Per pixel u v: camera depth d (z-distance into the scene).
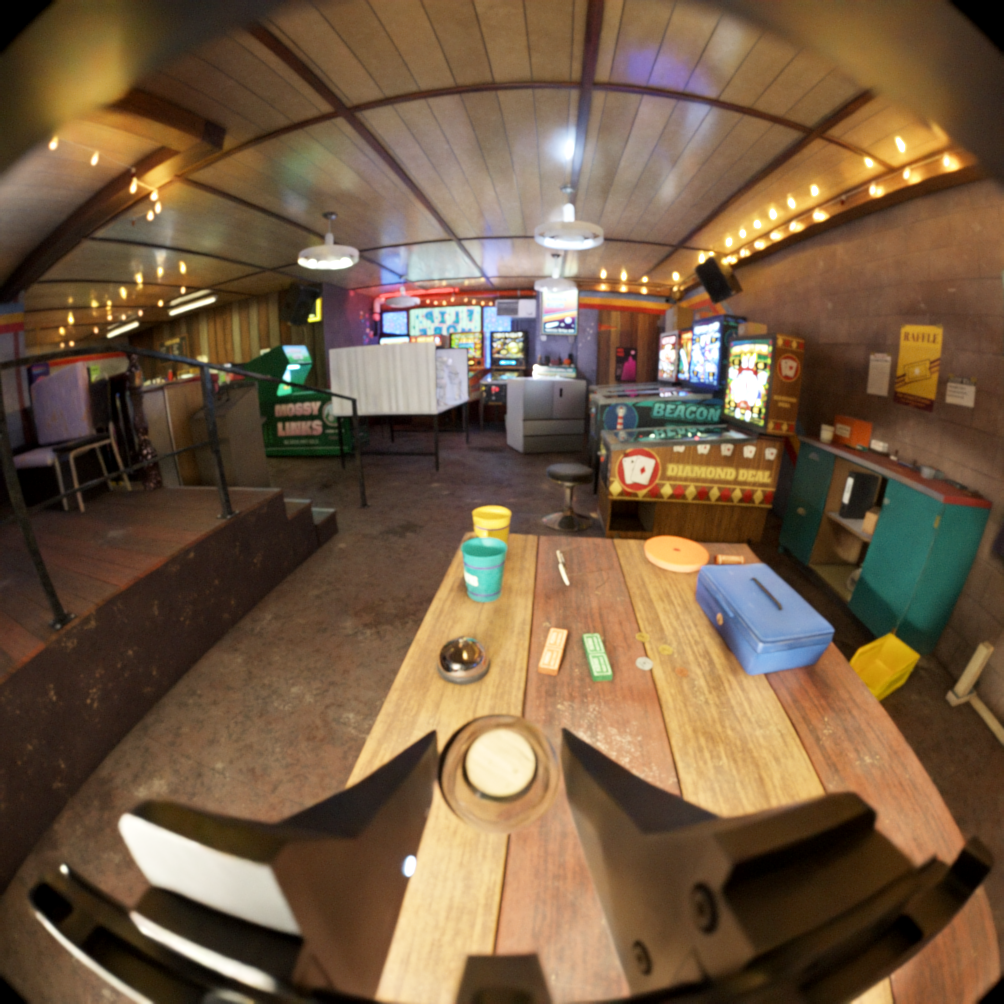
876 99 0.611
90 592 1.018
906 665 1.111
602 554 0.957
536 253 4.554
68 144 0.627
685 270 4.655
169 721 1.132
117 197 1.254
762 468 2.493
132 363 1.903
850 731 0.395
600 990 0.177
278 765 1.072
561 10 0.733
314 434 5.258
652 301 6.152
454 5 0.709
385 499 3.628
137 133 0.816
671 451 2.546
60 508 1.816
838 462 1.903
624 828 0.059
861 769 0.332
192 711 1.208
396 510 3.360
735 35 0.654
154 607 1.254
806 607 0.567
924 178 0.849
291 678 1.476
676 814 0.056
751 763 0.391
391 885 0.060
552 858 0.312
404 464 4.866
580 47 0.960
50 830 0.493
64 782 0.651
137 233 2.037
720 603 0.634
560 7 0.715
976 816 0.475
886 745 0.351
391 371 4.150
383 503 3.526
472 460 5.037
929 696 1.086
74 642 0.851
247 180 1.885
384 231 3.512
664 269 4.774
